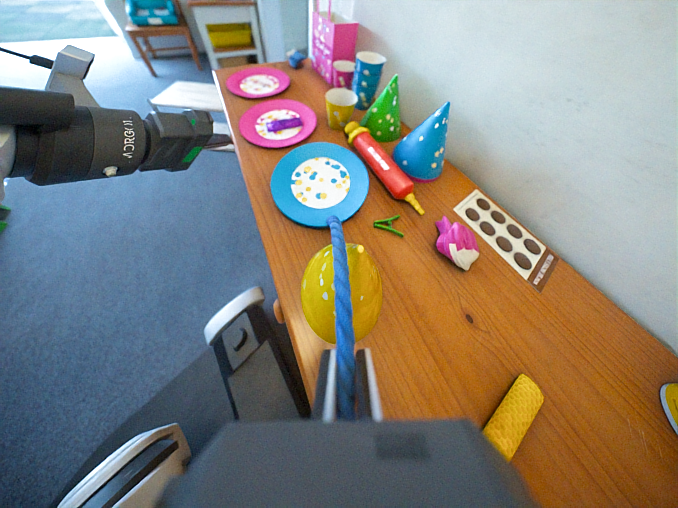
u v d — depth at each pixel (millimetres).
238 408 565
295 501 56
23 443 590
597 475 193
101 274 883
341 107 454
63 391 660
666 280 268
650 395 236
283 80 651
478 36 374
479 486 59
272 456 65
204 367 625
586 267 335
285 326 828
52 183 207
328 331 230
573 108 296
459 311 273
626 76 250
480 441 69
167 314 816
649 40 230
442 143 385
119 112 248
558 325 274
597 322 281
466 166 469
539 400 211
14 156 183
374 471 62
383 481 60
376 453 66
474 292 291
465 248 301
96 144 217
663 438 214
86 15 3001
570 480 190
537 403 209
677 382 246
